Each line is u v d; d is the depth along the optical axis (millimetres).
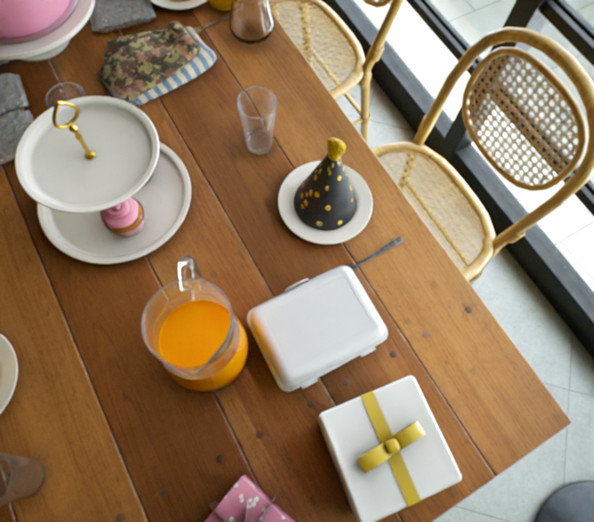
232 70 1006
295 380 711
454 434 755
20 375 757
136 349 780
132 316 800
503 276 1670
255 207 888
